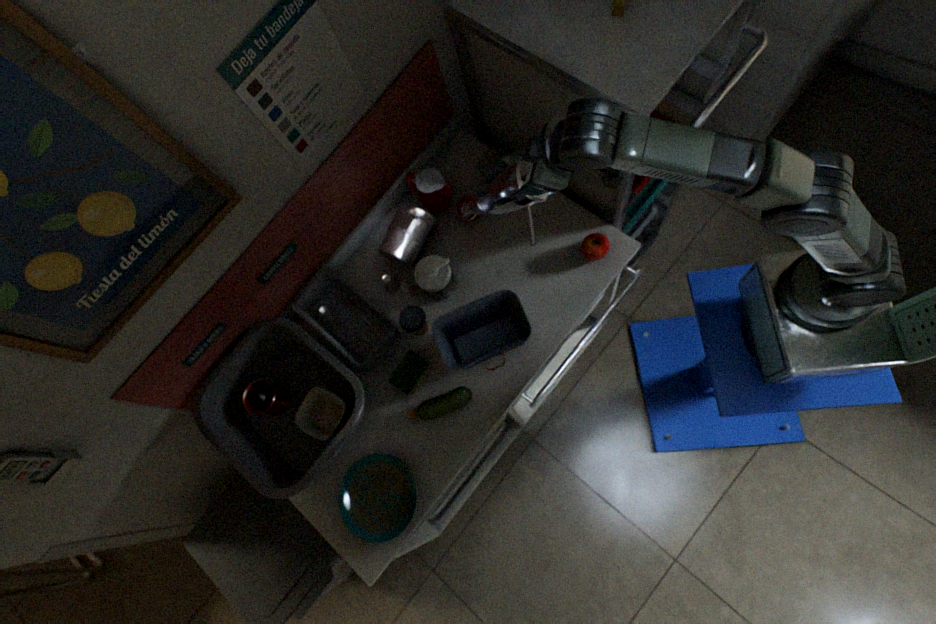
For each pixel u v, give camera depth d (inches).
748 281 52.46
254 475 50.29
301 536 64.69
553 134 32.71
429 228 57.91
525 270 56.80
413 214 56.71
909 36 85.45
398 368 55.24
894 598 73.63
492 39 44.94
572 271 55.83
